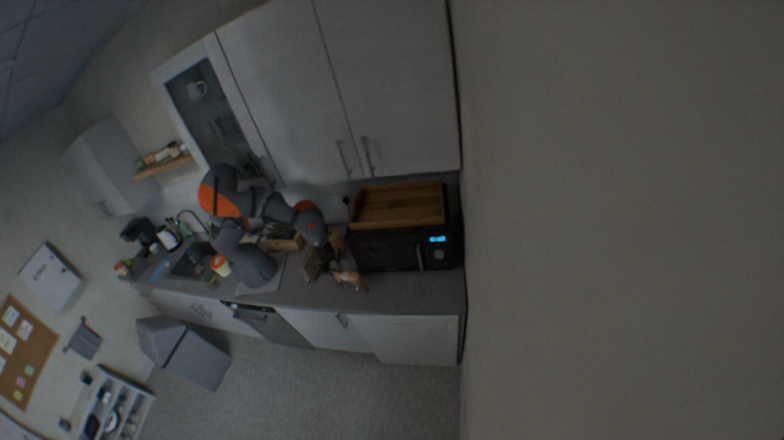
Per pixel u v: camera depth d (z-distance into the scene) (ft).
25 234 3.063
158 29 2.921
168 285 5.057
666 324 0.183
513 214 0.906
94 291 4.980
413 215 3.721
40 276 3.220
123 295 5.928
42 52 1.443
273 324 5.162
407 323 3.866
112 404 4.036
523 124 0.679
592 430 0.284
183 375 4.794
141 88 3.692
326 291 4.160
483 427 1.519
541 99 0.517
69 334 3.902
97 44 2.721
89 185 4.404
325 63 2.378
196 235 6.459
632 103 0.226
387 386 5.302
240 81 2.568
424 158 3.004
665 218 0.196
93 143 3.653
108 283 5.483
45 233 3.670
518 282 0.863
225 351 6.646
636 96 0.216
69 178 4.385
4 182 2.415
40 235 3.515
